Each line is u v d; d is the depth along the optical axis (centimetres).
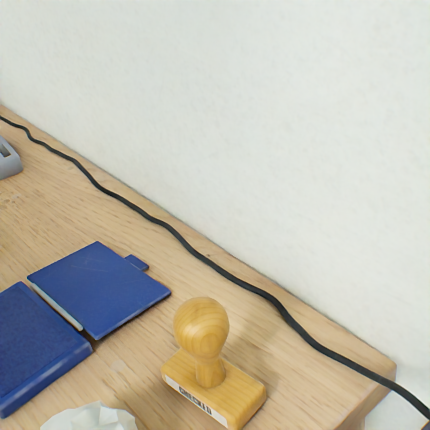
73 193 54.3
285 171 34.0
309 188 32.9
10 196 55.3
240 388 31.3
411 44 23.3
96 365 36.2
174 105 40.7
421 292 29.7
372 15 24.1
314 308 38.8
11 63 65.8
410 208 27.5
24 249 47.7
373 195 29.1
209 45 34.1
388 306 32.4
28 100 67.5
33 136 66.2
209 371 30.9
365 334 35.5
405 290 30.6
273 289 39.9
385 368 33.3
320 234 34.2
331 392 32.4
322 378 33.2
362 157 28.4
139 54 41.3
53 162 60.1
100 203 52.2
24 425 33.2
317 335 35.9
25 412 33.9
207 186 42.6
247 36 31.0
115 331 38.4
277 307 37.9
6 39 63.1
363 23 24.6
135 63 42.4
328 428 30.6
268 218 38.0
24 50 60.2
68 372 36.0
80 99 54.4
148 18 38.0
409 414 35.9
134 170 52.2
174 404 33.0
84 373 35.8
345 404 31.6
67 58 52.1
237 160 37.6
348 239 32.4
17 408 34.0
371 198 29.3
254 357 35.1
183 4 34.2
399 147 26.3
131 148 50.4
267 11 28.9
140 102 44.8
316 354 34.7
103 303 39.5
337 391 32.4
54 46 53.2
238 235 42.4
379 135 26.9
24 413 33.9
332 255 34.3
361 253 32.0
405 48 23.6
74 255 44.9
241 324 37.5
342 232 32.5
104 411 29.0
